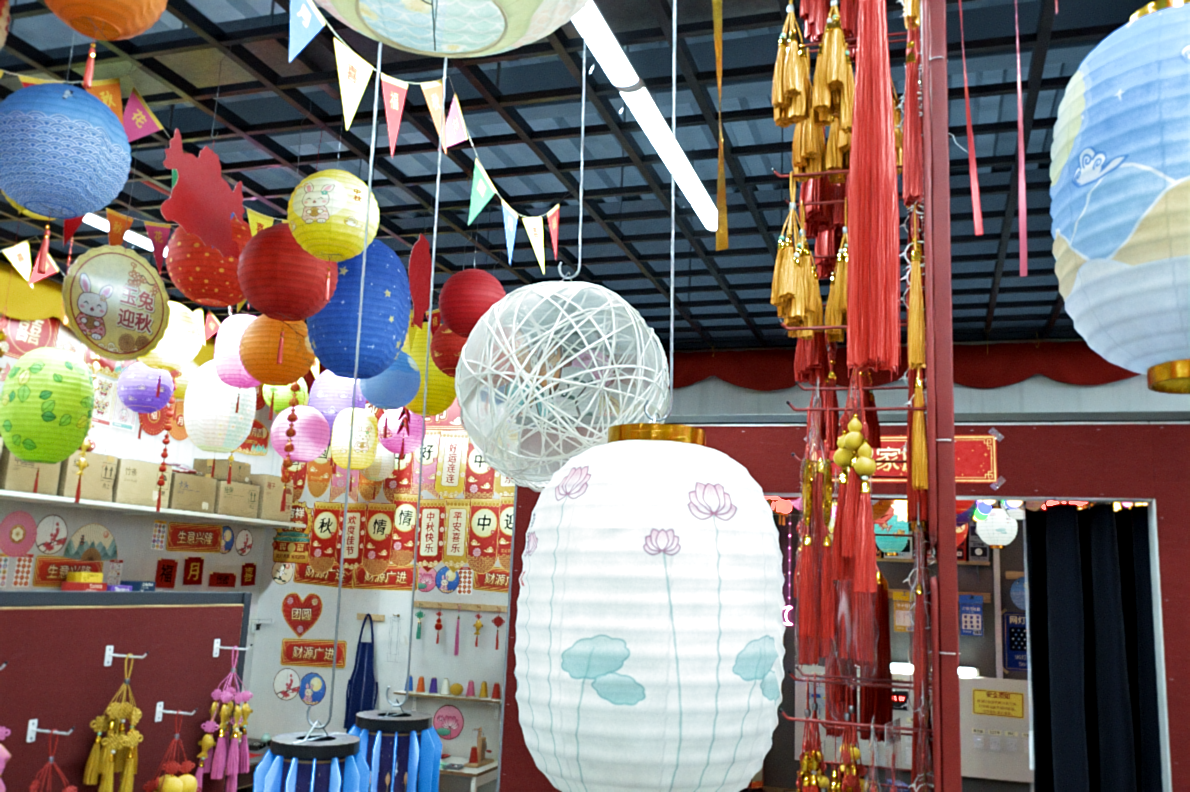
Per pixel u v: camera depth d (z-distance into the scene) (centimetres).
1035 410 555.1
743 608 85.2
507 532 638.0
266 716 666.9
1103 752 319.8
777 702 89.5
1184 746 299.9
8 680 188.7
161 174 382.3
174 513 565.1
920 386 144.6
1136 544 326.6
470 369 111.6
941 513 145.0
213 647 242.3
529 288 114.9
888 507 442.5
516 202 392.4
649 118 301.8
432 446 666.1
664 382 115.5
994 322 570.5
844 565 134.7
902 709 536.2
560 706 84.6
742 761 85.0
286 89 311.0
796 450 352.0
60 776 199.5
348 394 602.3
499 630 627.7
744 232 415.4
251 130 339.2
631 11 282.4
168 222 435.6
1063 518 331.2
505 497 642.9
